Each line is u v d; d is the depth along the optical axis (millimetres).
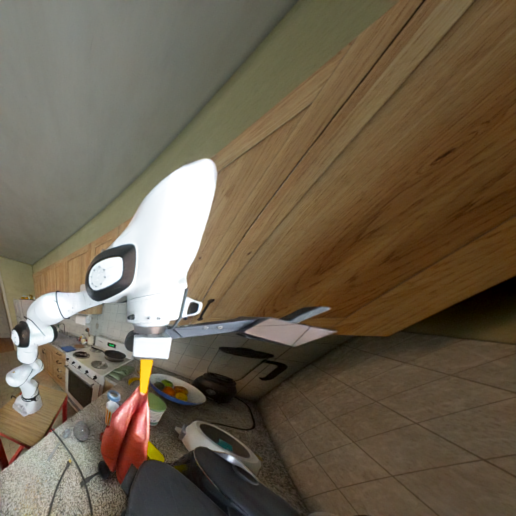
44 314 369
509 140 418
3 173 1092
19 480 418
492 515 317
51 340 552
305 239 512
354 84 480
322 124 497
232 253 609
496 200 423
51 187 1134
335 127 488
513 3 423
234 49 731
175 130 877
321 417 531
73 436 543
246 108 748
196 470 329
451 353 449
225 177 598
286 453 554
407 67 454
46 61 713
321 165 495
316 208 501
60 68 720
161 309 181
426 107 446
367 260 474
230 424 667
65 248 1924
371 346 577
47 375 2432
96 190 1137
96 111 799
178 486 219
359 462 423
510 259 420
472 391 392
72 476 427
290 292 534
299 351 712
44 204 1293
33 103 797
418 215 448
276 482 494
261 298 568
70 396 1603
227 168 595
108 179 1062
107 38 675
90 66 713
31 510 370
